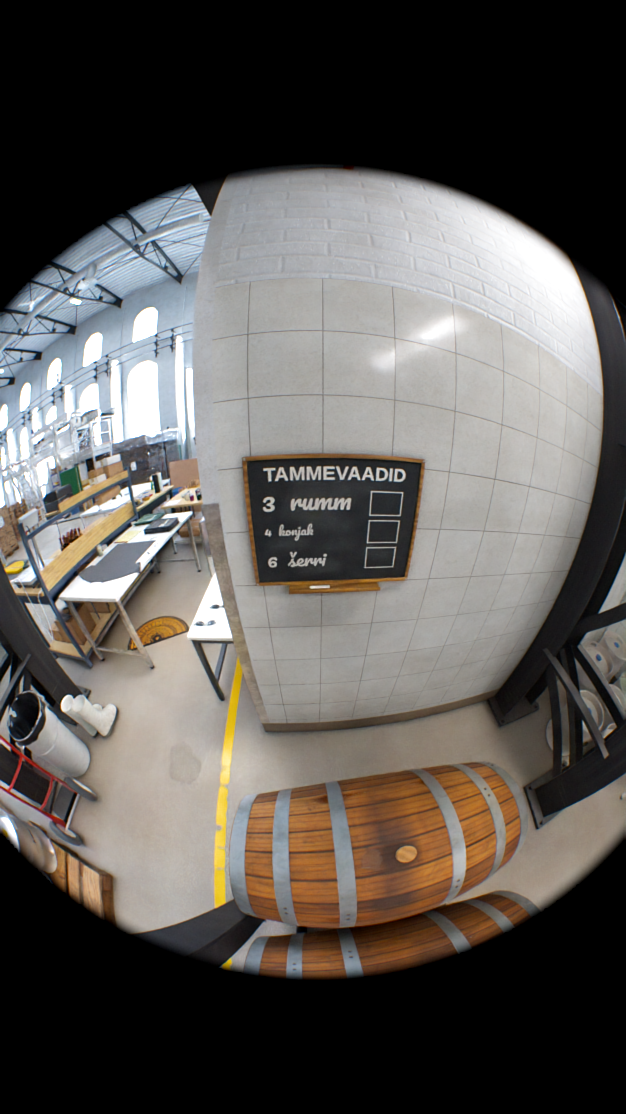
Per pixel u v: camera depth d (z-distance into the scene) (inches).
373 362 21.58
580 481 28.15
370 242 11.30
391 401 24.05
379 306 17.49
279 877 12.78
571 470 27.26
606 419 19.68
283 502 29.32
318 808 21.99
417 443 26.67
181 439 397.67
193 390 21.86
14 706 26.35
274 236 10.50
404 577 35.66
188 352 327.65
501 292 12.91
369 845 15.81
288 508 29.74
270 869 13.74
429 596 38.62
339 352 20.94
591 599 38.80
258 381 22.27
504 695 58.20
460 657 48.38
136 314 244.71
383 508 30.33
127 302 215.90
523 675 51.70
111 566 71.11
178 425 376.23
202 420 23.90
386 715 58.81
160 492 139.68
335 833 17.79
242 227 8.60
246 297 16.20
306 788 27.82
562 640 39.60
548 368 18.61
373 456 26.85
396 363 21.56
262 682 47.52
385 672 48.12
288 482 28.13
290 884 12.04
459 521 32.14
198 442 25.18
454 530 32.84
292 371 21.96
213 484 27.98
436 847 14.00
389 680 49.83
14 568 128.17
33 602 55.06
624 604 23.04
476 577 37.39
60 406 285.90
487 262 9.70
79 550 69.80
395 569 34.98
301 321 18.66
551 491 29.53
